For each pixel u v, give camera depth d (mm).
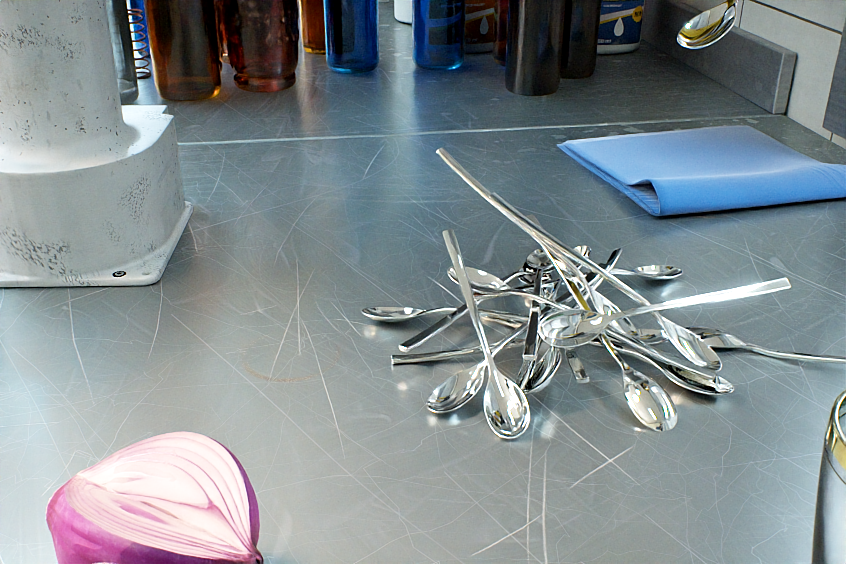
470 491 407
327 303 561
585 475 417
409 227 664
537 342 471
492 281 527
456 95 973
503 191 728
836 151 816
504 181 748
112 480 344
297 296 569
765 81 923
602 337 487
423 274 597
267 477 415
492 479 414
